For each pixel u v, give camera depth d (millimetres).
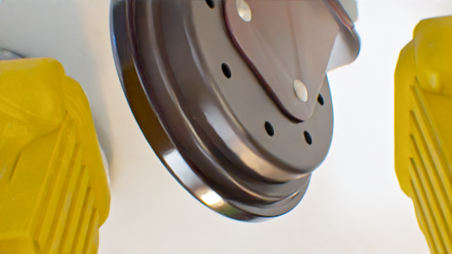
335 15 212
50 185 132
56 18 253
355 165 242
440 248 133
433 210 135
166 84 153
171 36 155
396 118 150
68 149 141
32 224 123
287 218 267
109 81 261
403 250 255
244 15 167
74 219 142
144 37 155
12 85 139
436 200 133
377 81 221
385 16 208
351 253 265
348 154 240
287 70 174
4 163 137
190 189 158
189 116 154
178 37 154
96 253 159
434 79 135
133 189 289
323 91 186
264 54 169
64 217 136
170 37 155
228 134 155
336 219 259
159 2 160
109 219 305
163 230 297
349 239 262
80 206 146
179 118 153
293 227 269
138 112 153
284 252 278
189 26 154
